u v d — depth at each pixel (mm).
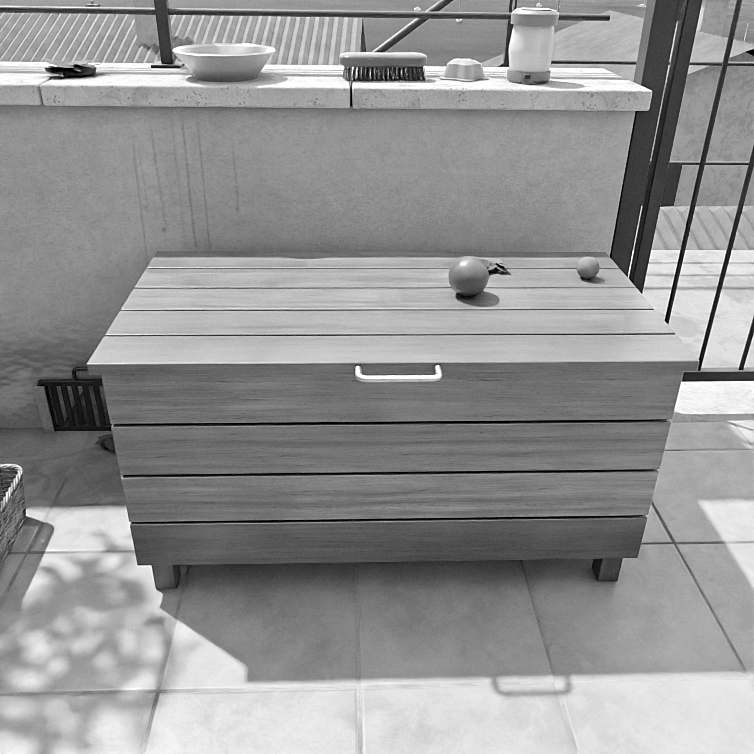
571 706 1176
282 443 1206
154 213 1582
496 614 1337
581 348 1171
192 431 1188
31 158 1517
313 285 1374
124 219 1586
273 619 1319
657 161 1613
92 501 1592
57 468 1690
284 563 1440
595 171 1573
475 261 1302
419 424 1200
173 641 1274
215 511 1269
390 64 1500
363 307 1293
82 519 1541
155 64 1640
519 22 1465
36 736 1117
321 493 1259
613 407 1196
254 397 1162
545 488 1272
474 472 1255
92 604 1343
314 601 1357
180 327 1214
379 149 1534
